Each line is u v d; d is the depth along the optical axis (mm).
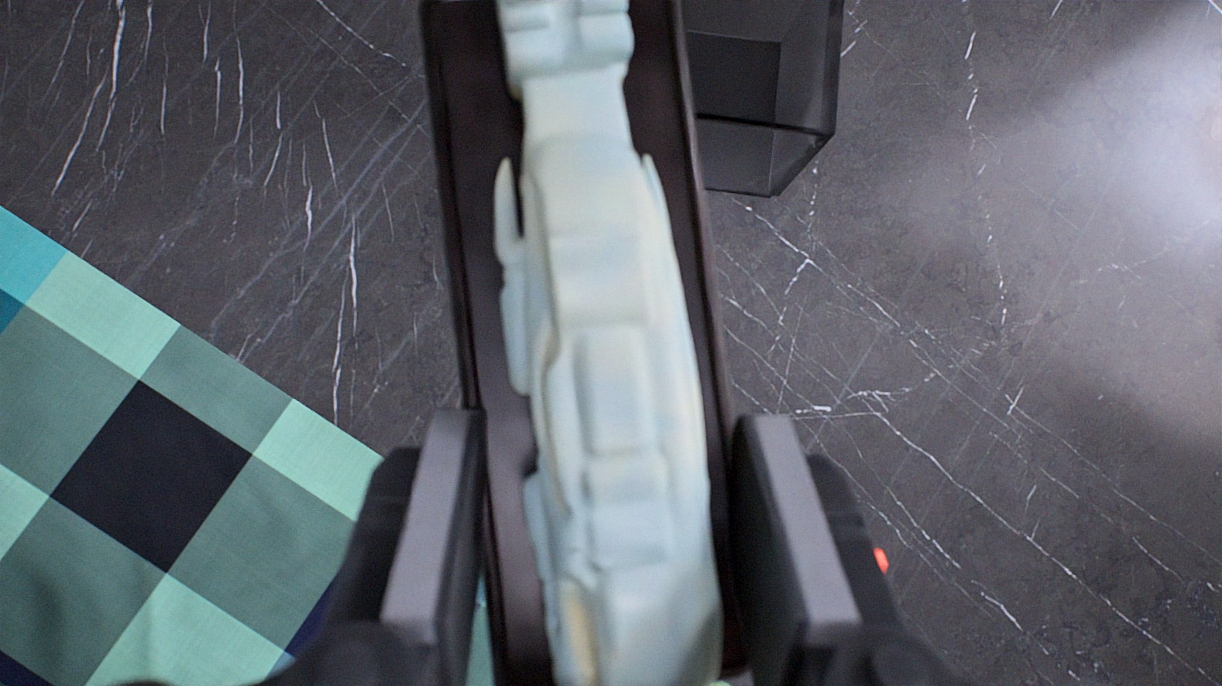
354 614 87
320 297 350
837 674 78
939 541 359
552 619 107
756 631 102
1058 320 378
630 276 98
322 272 352
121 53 357
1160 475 372
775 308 367
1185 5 407
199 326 344
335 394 345
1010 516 363
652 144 124
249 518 336
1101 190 389
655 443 98
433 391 349
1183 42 404
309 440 342
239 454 339
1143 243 387
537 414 101
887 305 372
